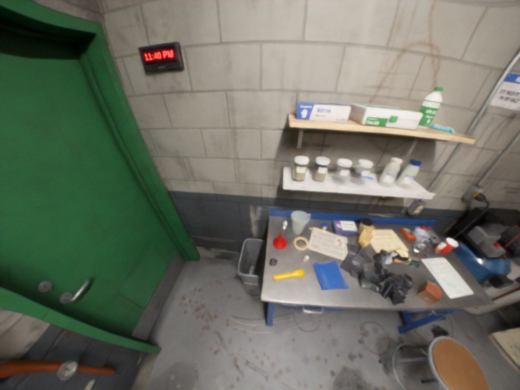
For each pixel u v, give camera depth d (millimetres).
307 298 827
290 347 1275
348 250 1071
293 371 1142
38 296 549
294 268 969
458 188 1000
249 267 1843
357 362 1167
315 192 1166
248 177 1143
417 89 691
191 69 748
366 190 825
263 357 1218
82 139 742
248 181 1165
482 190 925
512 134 721
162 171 1186
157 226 1402
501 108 659
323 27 601
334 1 541
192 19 617
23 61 454
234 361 1191
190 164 1120
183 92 821
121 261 1035
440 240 1119
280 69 720
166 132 980
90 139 785
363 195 1136
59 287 645
